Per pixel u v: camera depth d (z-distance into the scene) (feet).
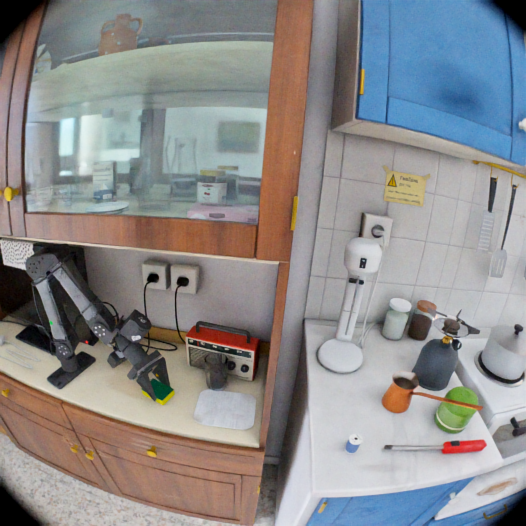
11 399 2.398
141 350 2.561
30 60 1.194
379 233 2.629
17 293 2.820
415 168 2.617
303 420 2.405
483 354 2.388
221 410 2.542
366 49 1.413
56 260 2.093
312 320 3.217
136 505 3.114
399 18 1.317
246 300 3.240
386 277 3.023
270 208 1.492
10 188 1.433
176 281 3.061
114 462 2.529
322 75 2.405
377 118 1.566
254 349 2.839
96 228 1.582
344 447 1.689
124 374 2.793
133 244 1.603
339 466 1.543
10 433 2.816
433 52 1.378
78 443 2.474
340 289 3.100
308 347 2.755
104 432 2.286
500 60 1.301
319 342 2.841
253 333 3.380
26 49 1.154
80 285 2.298
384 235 2.527
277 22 1.150
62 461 2.796
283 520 2.420
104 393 2.481
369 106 1.545
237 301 3.251
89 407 2.270
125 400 2.463
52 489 2.826
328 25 2.202
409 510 1.652
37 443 2.733
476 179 2.580
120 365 2.909
